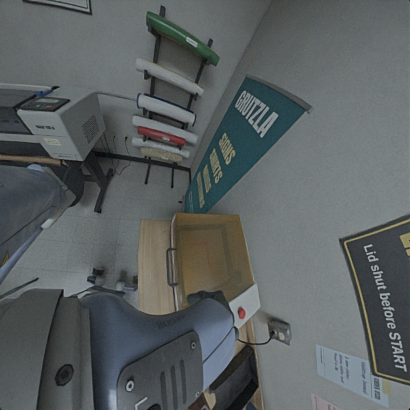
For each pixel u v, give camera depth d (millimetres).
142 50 443
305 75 225
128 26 277
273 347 281
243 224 624
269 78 397
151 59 522
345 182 170
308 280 248
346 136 152
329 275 188
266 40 344
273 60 344
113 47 342
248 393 210
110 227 924
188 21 352
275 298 354
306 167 294
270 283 397
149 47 443
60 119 215
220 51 556
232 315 60
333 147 195
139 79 623
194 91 664
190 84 614
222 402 181
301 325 219
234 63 643
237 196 694
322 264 216
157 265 404
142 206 1249
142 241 413
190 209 1292
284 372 191
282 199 397
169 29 293
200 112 1072
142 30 331
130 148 1237
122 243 939
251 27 380
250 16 316
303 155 302
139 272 351
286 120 264
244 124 471
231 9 291
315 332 168
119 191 1142
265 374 253
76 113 298
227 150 618
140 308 290
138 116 840
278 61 319
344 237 166
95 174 734
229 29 409
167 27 281
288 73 291
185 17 327
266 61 387
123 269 837
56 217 90
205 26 391
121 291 612
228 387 230
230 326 51
